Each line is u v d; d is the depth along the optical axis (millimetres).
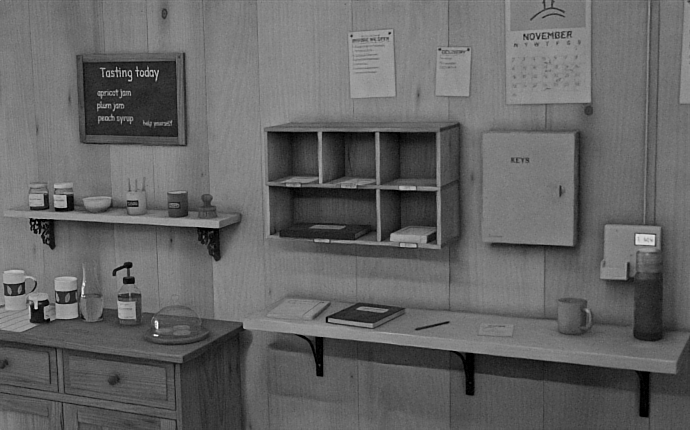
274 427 3969
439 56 3461
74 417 3818
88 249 4276
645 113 3184
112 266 4230
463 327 3357
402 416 3710
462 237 3514
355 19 3586
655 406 3290
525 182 3308
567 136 3226
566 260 3359
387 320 3461
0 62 4359
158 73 3984
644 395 3265
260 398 3981
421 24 3479
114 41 4072
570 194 3246
